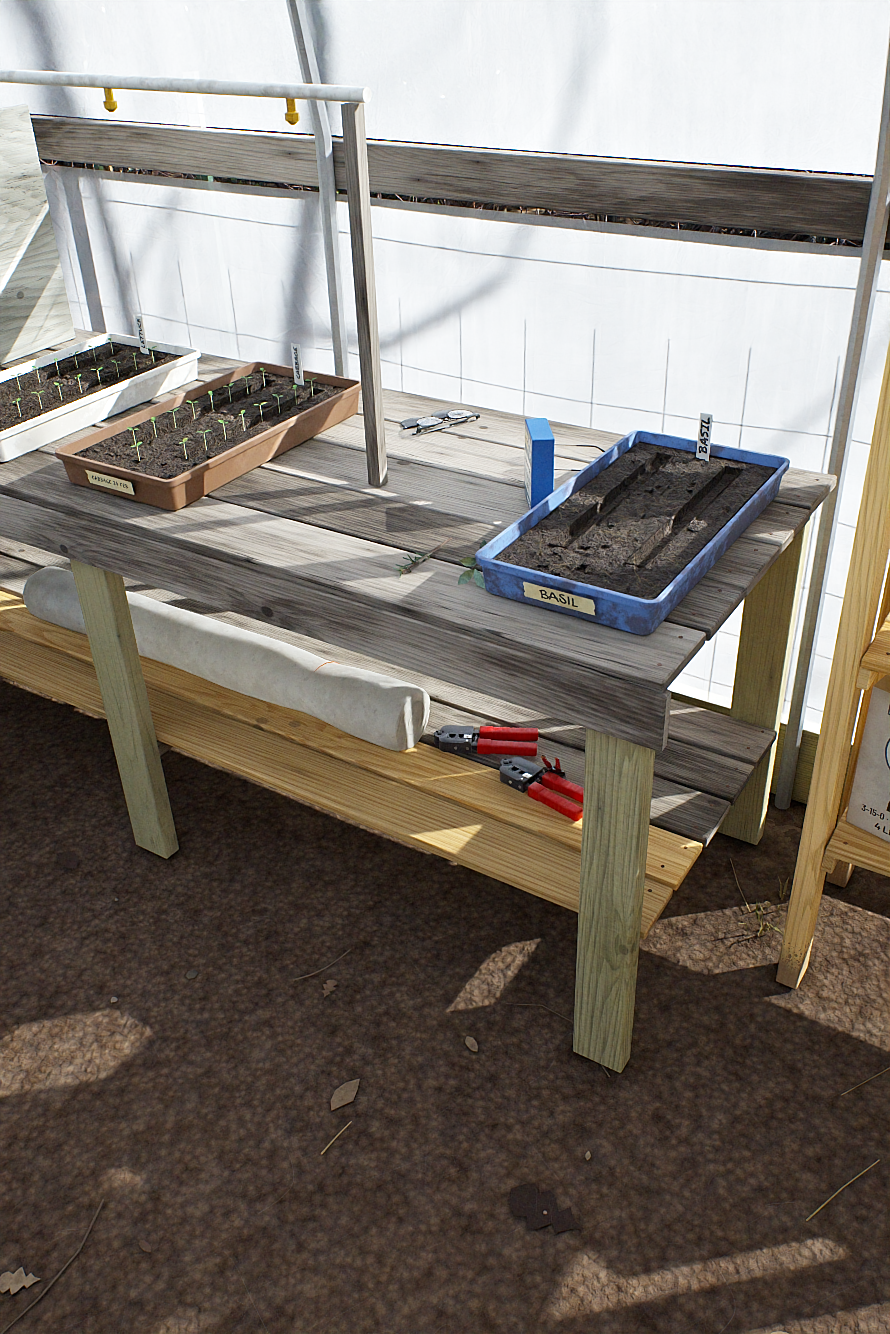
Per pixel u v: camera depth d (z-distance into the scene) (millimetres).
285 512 1886
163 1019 2029
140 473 1881
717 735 2176
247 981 2098
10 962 2153
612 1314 1582
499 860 1907
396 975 2100
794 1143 1792
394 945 2161
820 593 2164
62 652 2513
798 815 2435
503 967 2107
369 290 1783
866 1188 1726
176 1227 1706
